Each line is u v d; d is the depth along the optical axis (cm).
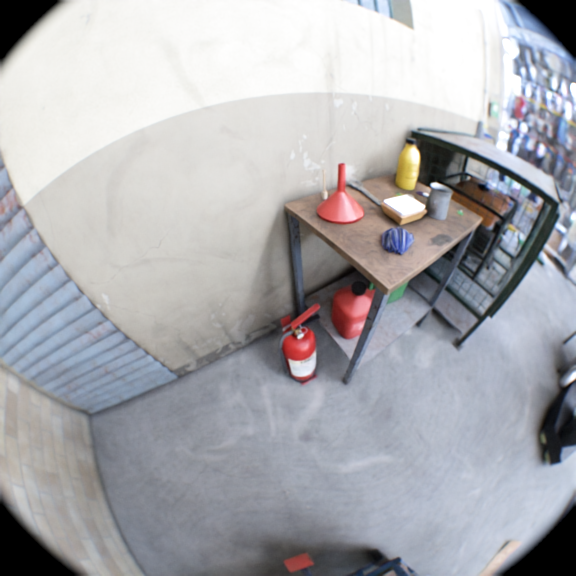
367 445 78.7
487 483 44.1
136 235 55.0
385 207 60.5
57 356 55.3
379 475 67.2
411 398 90.4
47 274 41.0
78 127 26.9
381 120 70.0
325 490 66.2
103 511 39.5
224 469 75.3
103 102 27.2
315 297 115.2
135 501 54.8
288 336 81.8
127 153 39.8
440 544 28.7
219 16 24.5
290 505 62.2
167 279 70.3
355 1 80.3
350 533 48.3
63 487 29.0
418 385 94.2
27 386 46.9
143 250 59.1
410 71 56.3
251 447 83.3
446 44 46.1
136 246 56.9
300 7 28.2
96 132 31.1
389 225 59.2
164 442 83.0
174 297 76.5
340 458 76.3
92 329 62.0
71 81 17.0
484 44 44.0
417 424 80.4
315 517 56.9
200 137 47.9
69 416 68.7
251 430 89.3
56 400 64.9
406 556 30.3
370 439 80.4
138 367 85.8
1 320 30.5
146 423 89.6
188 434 87.3
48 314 45.7
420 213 57.5
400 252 49.7
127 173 43.1
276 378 107.7
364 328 61.8
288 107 53.1
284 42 37.0
